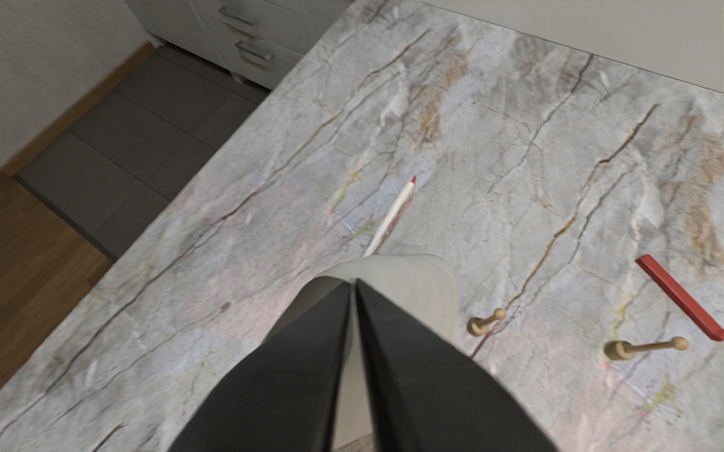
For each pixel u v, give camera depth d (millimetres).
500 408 55
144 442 411
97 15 1599
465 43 619
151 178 1526
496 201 488
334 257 480
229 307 467
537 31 598
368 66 622
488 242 465
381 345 74
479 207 487
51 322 1299
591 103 538
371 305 94
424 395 58
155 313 475
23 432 431
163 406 425
